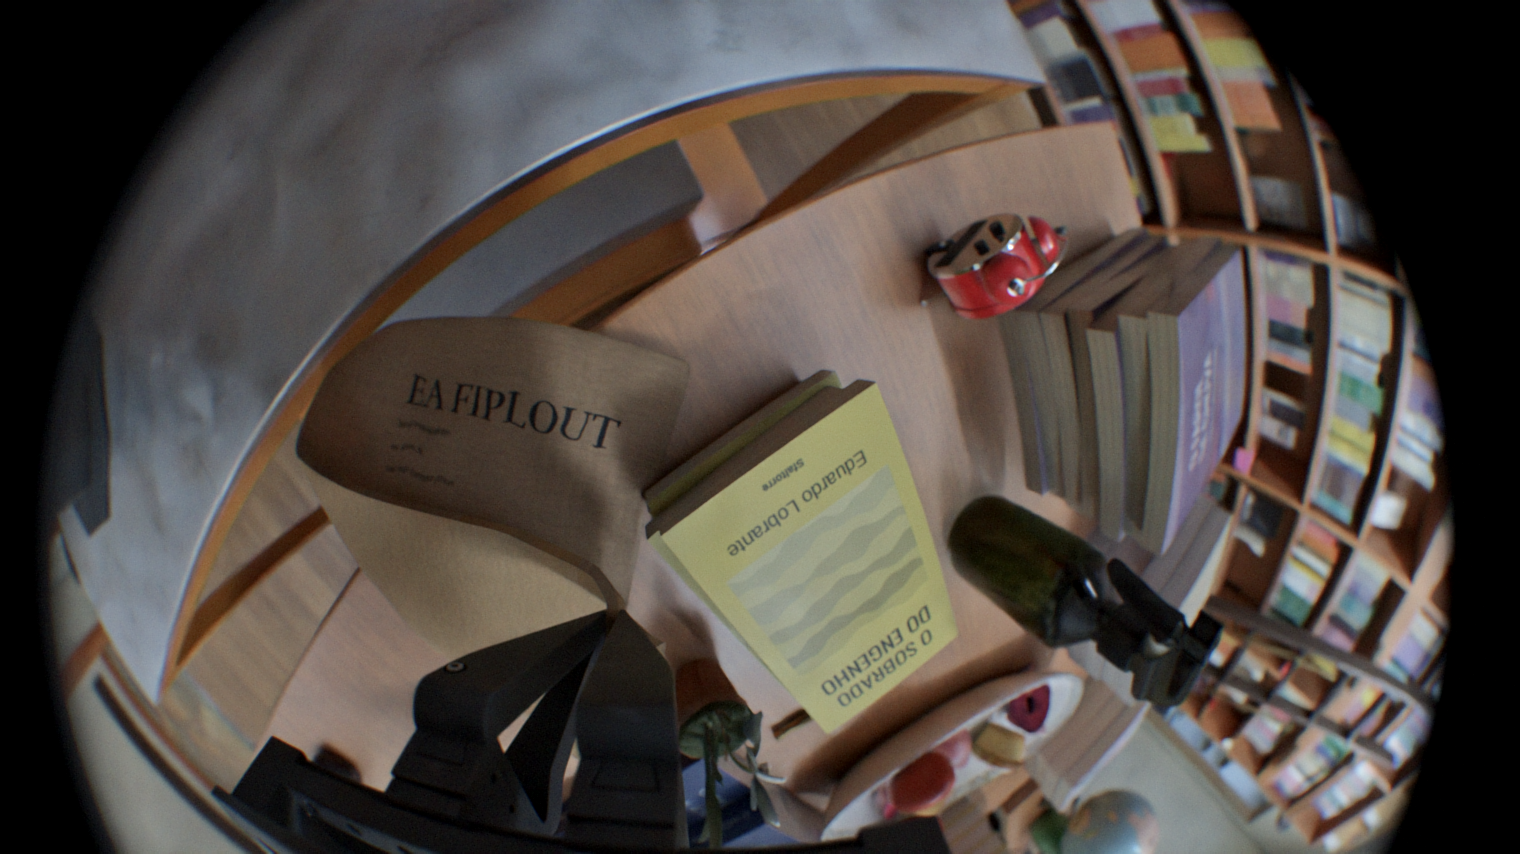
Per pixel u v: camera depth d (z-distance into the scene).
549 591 0.153
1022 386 0.242
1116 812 0.616
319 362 0.134
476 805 0.057
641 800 0.060
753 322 0.192
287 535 0.428
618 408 0.186
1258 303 0.425
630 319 0.176
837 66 0.127
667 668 0.088
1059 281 0.200
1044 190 0.189
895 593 0.210
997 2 0.095
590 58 0.102
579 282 0.642
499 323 0.166
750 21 0.106
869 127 0.309
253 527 0.650
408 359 0.163
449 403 0.168
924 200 0.181
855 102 0.683
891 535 0.193
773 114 0.671
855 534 0.186
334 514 0.116
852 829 0.387
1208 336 0.118
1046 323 0.189
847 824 0.387
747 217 0.667
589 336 0.170
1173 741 1.964
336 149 0.075
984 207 0.189
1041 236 0.132
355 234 0.104
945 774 0.309
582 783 0.062
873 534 0.189
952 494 0.276
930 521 0.280
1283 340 0.396
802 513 0.173
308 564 0.767
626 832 0.055
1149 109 0.357
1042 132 0.165
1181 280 0.120
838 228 0.180
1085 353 0.177
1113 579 0.151
